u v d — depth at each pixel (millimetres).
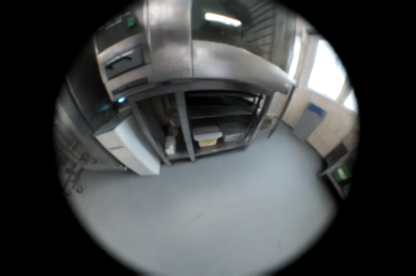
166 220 320
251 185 525
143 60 116
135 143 373
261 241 169
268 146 861
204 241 231
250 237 215
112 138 236
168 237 226
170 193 484
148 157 496
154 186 507
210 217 364
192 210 401
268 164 661
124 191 397
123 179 480
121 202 313
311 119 630
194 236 256
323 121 477
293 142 898
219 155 786
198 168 674
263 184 512
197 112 554
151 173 547
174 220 330
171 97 894
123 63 92
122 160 356
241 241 207
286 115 1323
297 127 947
